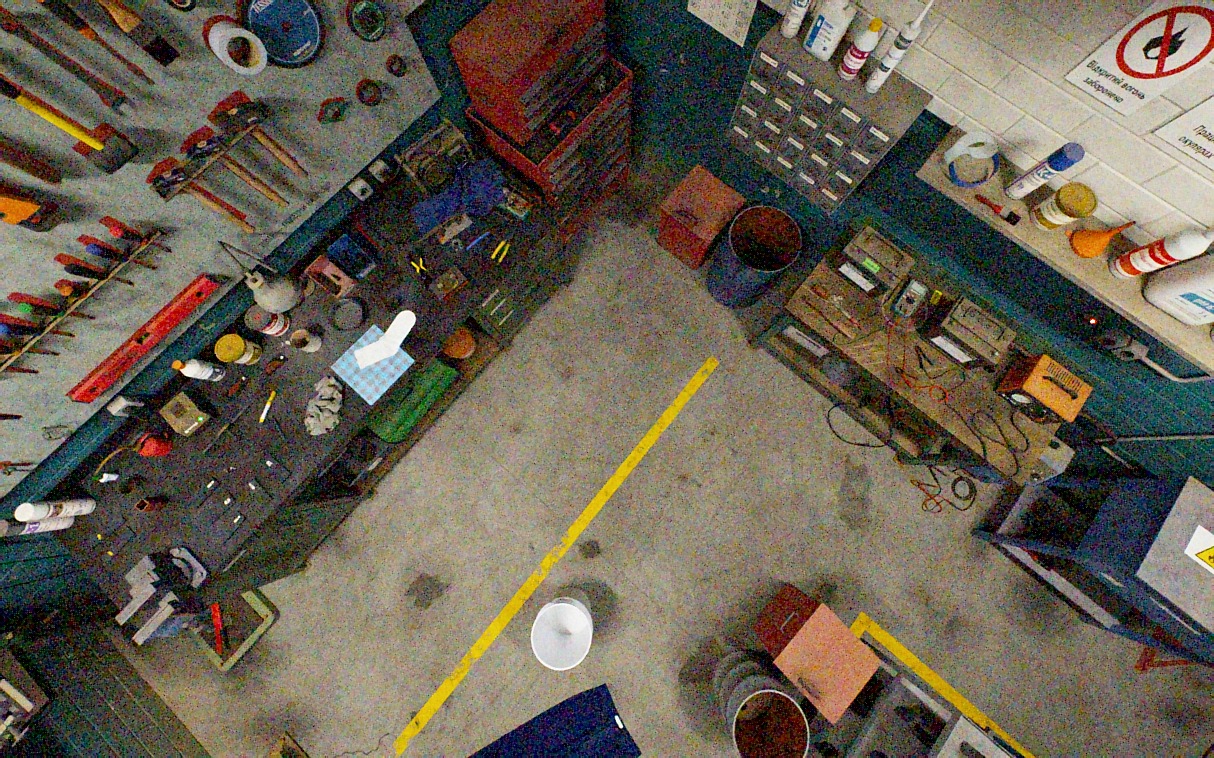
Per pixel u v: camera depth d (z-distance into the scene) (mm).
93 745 2075
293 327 1930
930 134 1608
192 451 1817
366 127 1738
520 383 2799
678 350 2853
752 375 2824
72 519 1750
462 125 2169
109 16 1039
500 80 1695
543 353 2840
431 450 2708
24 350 1299
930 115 1558
